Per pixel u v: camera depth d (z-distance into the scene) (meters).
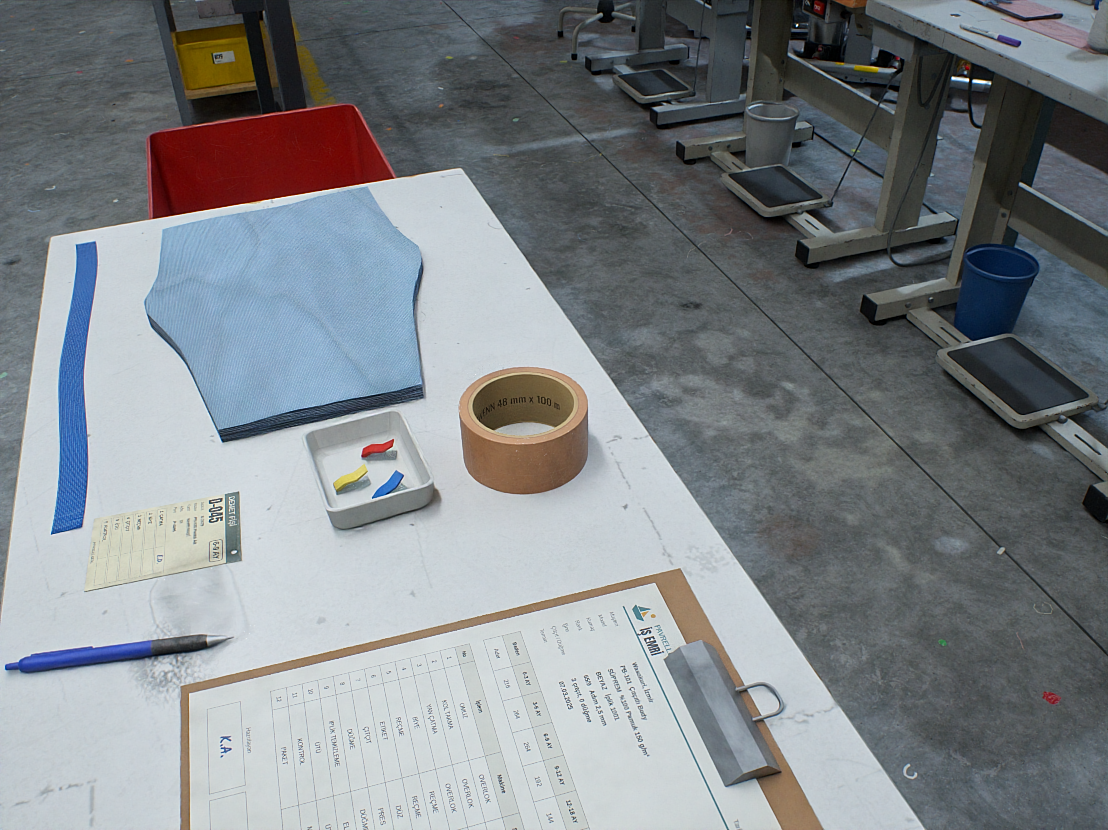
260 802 0.515
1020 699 1.566
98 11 5.104
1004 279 2.258
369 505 0.675
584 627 0.607
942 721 1.538
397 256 0.976
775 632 0.606
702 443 2.108
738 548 1.854
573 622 0.610
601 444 0.757
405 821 0.505
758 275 2.683
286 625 0.618
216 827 0.504
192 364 0.832
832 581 1.782
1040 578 1.774
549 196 3.114
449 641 0.600
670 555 0.661
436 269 0.984
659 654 0.589
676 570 0.645
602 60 4.009
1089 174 3.183
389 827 0.503
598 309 2.557
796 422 2.159
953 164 3.260
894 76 2.579
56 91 4.078
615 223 2.952
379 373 0.814
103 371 0.852
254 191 1.638
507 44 4.417
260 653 0.601
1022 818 1.401
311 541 0.678
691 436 2.128
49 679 0.587
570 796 0.515
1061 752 1.486
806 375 2.301
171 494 0.721
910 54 2.089
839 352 2.375
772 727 0.551
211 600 0.636
